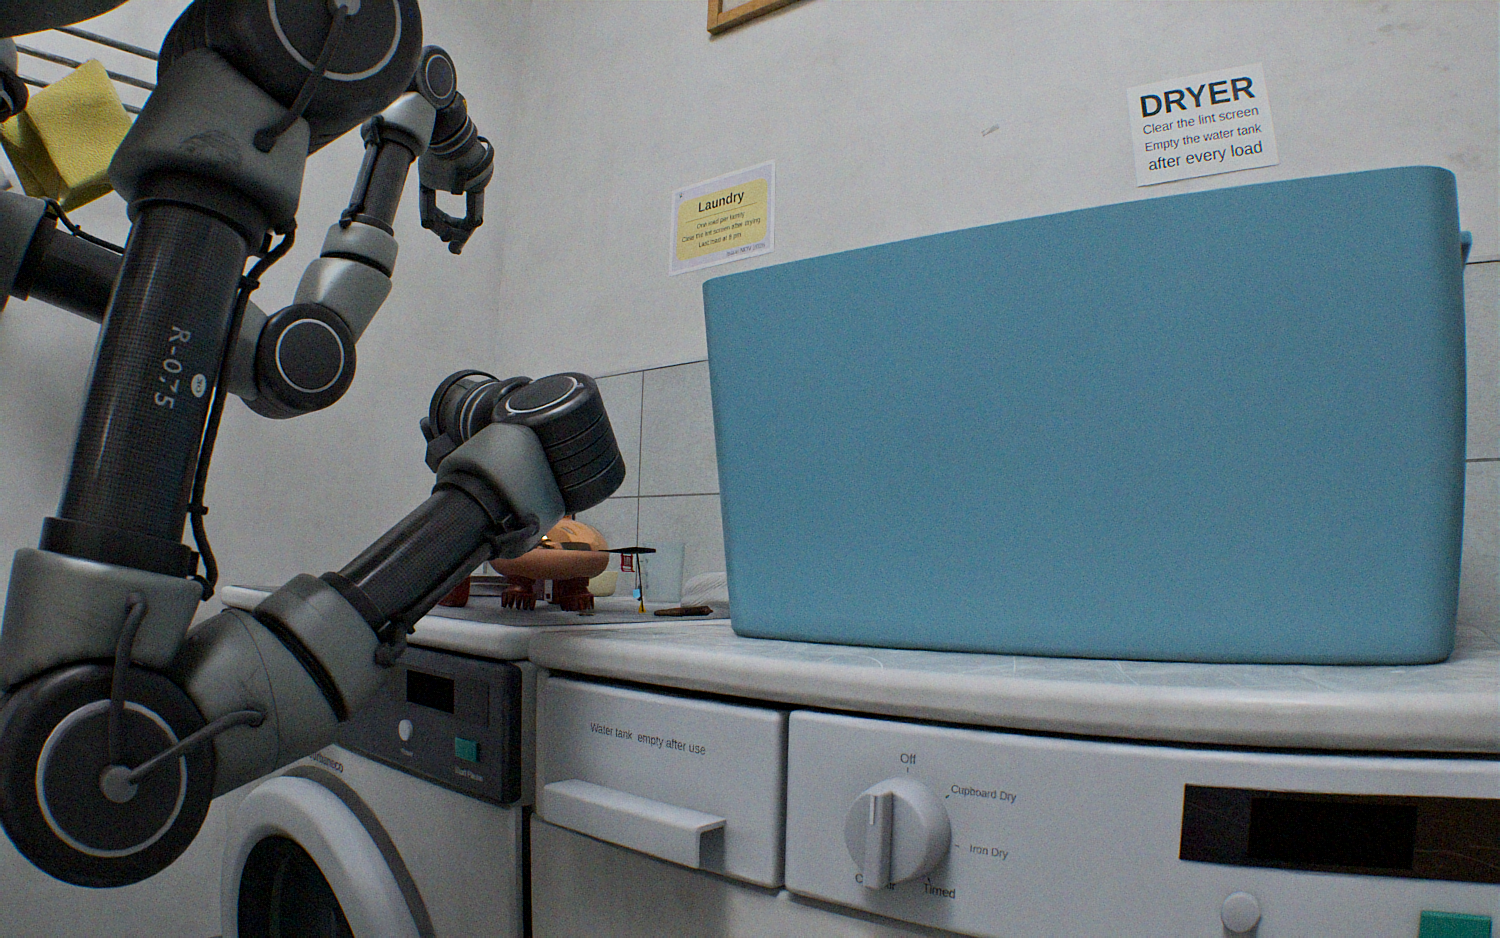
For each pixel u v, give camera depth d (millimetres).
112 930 1078
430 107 905
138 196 372
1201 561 451
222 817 1244
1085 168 1036
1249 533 437
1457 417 379
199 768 355
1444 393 379
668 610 828
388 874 705
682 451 1391
